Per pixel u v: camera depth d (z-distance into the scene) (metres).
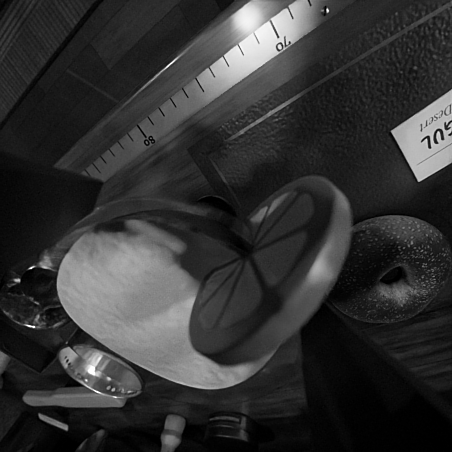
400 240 0.140
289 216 0.058
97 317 0.100
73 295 0.094
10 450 0.463
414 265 0.147
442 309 0.190
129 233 0.082
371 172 0.147
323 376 0.055
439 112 0.125
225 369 0.106
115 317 0.098
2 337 0.301
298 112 0.138
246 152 0.154
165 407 0.363
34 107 1.075
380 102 0.128
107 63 0.940
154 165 0.168
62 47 0.929
